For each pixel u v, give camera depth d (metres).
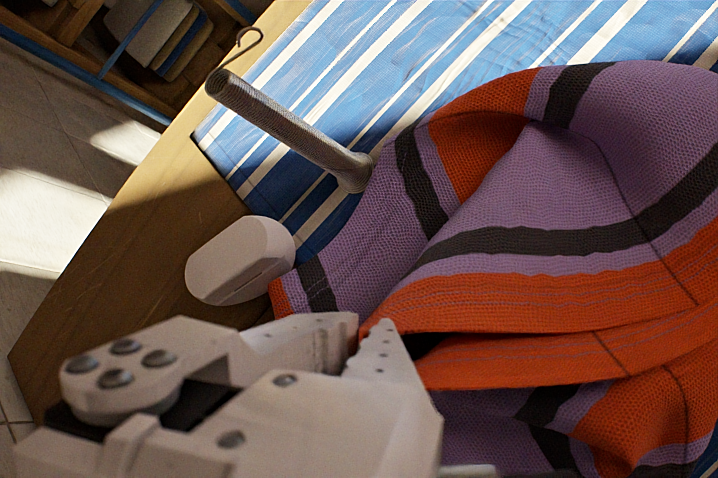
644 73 0.215
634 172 0.223
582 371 0.167
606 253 0.219
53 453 0.075
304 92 0.315
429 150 0.261
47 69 1.060
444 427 0.239
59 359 0.357
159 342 0.100
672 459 0.197
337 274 0.277
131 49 1.390
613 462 0.195
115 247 0.354
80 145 0.890
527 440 0.226
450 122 0.249
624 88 0.214
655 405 0.188
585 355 0.175
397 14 0.302
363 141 0.293
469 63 0.278
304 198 0.299
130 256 0.346
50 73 1.056
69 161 0.806
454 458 0.224
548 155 0.239
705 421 0.191
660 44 0.240
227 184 0.325
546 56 0.262
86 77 1.069
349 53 0.309
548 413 0.198
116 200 0.363
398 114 0.288
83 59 1.172
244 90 0.194
